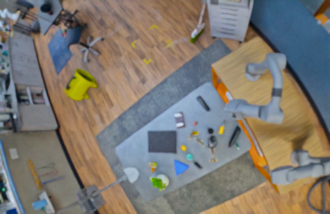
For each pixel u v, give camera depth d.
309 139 0.717
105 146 2.486
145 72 2.125
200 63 1.788
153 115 2.101
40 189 2.067
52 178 2.353
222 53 1.660
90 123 2.618
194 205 1.917
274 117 0.486
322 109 1.073
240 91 0.911
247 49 0.860
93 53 2.533
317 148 0.690
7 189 2.826
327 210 1.123
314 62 0.873
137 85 2.189
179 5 1.829
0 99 2.294
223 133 0.957
